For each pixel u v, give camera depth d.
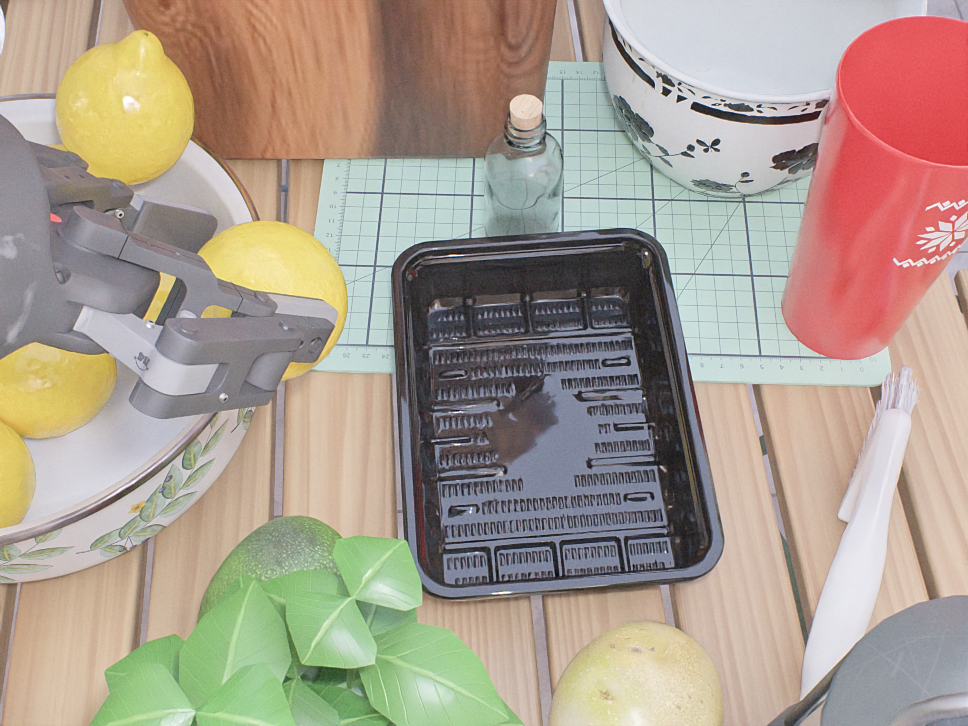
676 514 0.532
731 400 0.573
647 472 0.549
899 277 0.509
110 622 0.516
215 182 0.541
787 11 0.645
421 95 0.599
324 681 0.335
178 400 0.305
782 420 0.566
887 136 0.535
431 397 0.571
